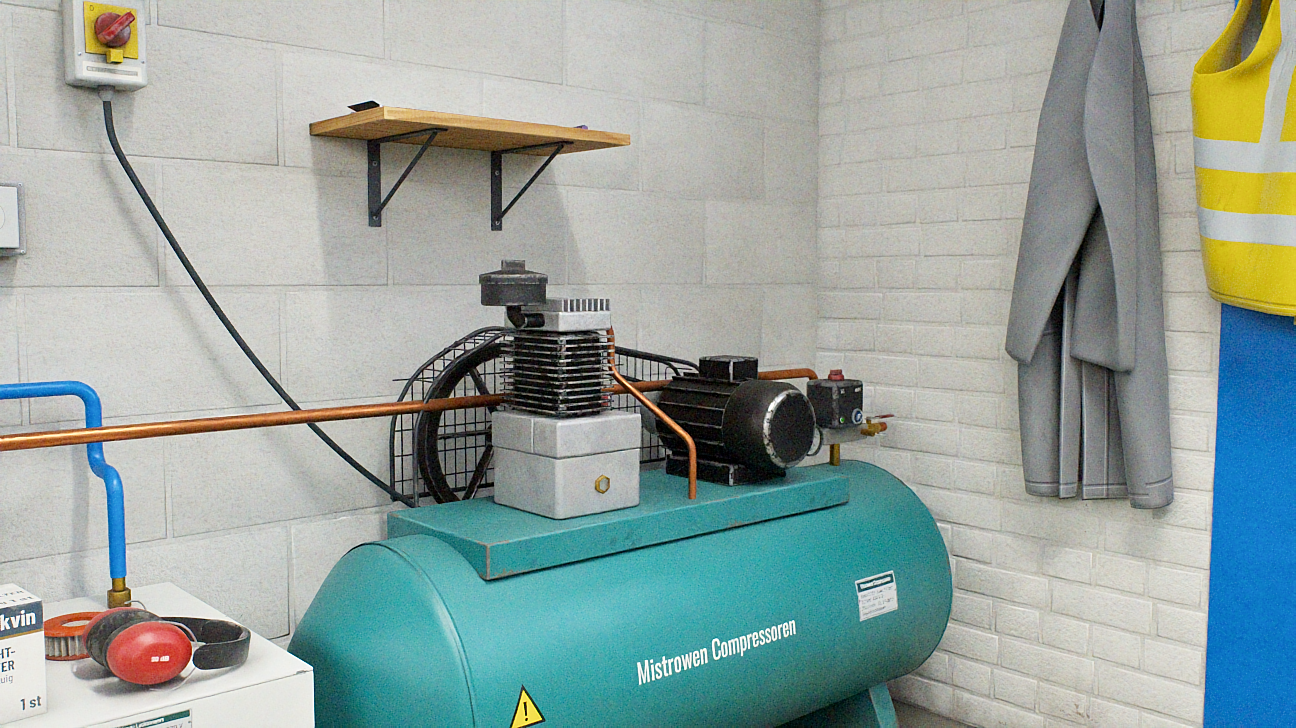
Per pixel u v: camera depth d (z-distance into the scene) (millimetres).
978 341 2452
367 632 1564
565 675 1620
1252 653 2055
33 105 1590
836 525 2128
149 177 1702
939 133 2499
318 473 1918
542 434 1786
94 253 1655
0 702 1159
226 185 1782
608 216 2317
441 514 1819
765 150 2630
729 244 2566
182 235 1740
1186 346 2119
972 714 2513
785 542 2020
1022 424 2249
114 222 1672
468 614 1571
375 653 1544
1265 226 1860
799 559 2014
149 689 1253
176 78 1719
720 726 1875
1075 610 2316
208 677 1299
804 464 2795
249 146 1801
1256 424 2029
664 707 1749
